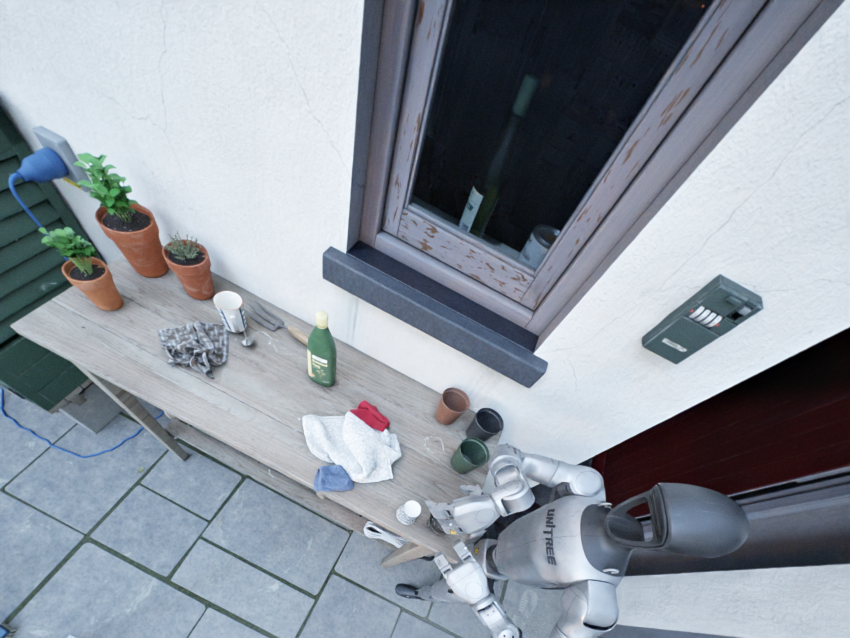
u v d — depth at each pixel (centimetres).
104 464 149.9
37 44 65.1
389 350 93.3
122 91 65.7
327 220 69.1
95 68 64.1
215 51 53.5
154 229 83.2
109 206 73.5
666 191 47.9
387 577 157.4
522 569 69.0
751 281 48.2
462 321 73.3
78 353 78.7
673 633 120.5
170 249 80.9
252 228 79.1
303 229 73.3
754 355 55.8
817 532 101.8
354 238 74.6
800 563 102.0
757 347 54.6
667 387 66.9
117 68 62.5
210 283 90.6
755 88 37.9
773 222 42.7
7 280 97.3
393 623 149.7
